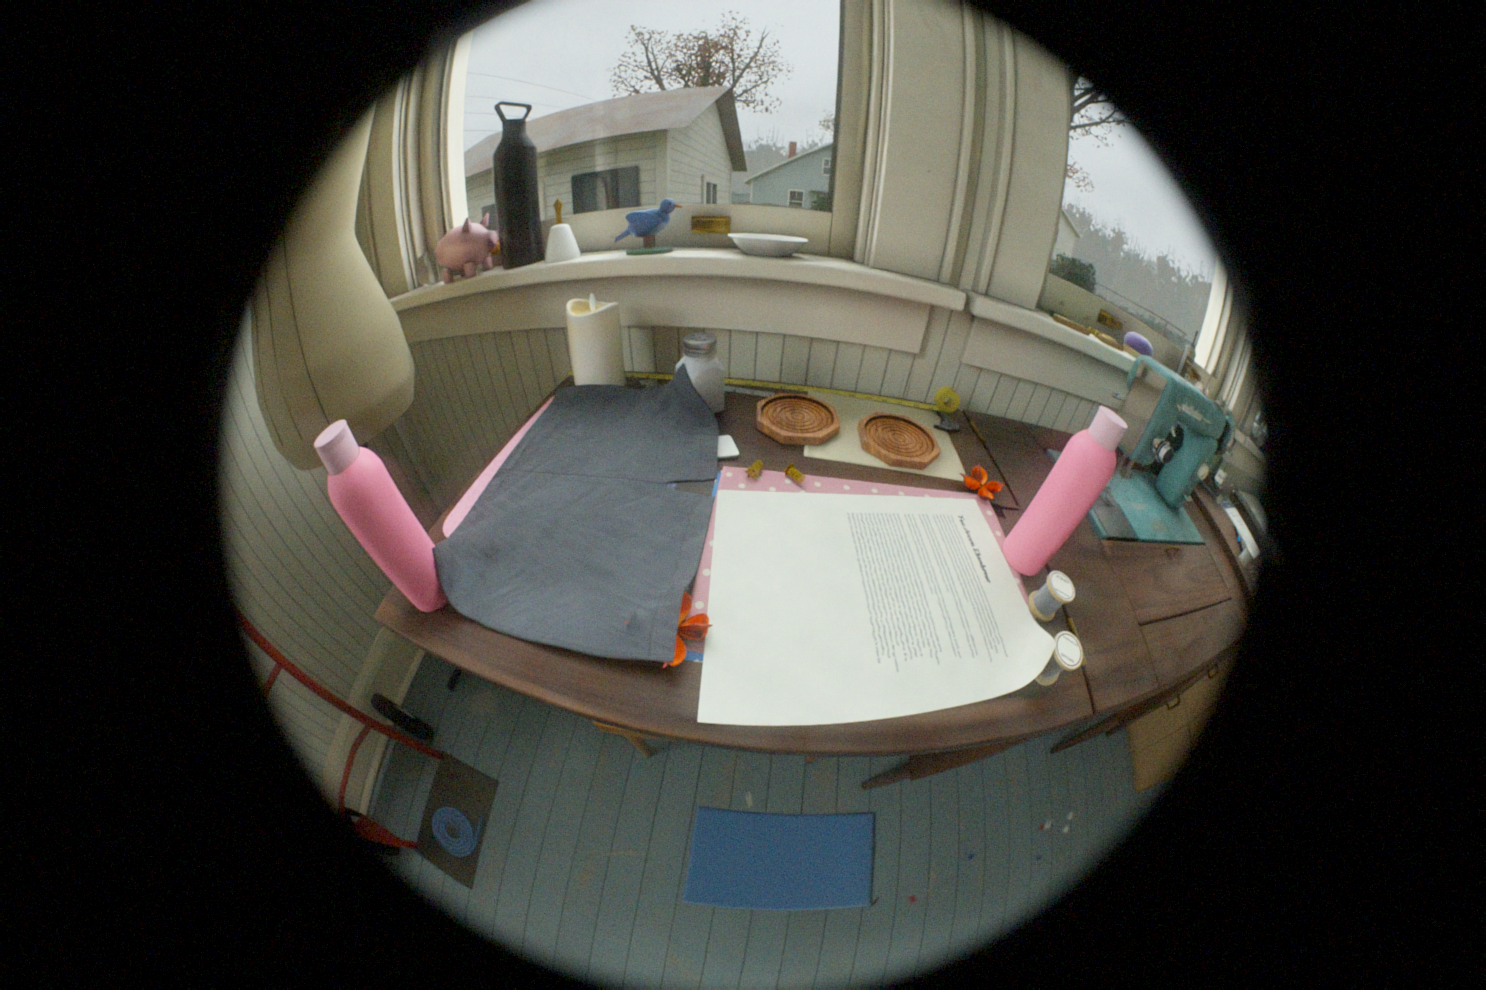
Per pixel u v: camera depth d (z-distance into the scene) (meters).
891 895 0.441
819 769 0.721
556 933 0.312
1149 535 0.315
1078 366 0.462
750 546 0.310
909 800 0.636
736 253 0.452
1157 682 0.170
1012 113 0.237
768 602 0.270
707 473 0.377
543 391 0.662
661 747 0.752
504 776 0.618
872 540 0.319
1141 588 0.258
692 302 0.514
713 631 0.248
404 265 0.465
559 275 0.451
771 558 0.302
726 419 0.460
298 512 0.426
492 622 0.234
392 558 0.188
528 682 0.207
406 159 0.331
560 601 0.256
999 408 0.565
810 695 0.217
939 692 0.213
